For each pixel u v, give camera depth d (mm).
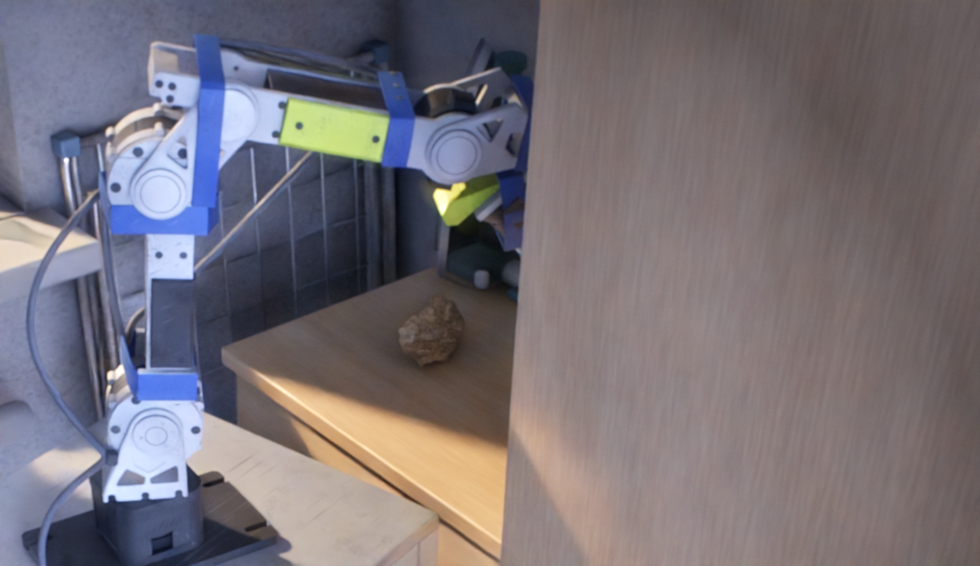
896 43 918
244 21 2039
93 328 2096
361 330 1964
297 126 1362
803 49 965
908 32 910
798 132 987
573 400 1232
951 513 1001
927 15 898
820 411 1050
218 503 1666
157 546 1600
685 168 1065
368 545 1625
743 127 1017
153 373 1479
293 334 1959
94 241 1920
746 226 1043
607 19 1072
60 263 1902
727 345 1091
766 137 1007
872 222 969
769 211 1024
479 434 1788
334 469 1728
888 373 999
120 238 2079
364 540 1631
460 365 1899
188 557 1597
